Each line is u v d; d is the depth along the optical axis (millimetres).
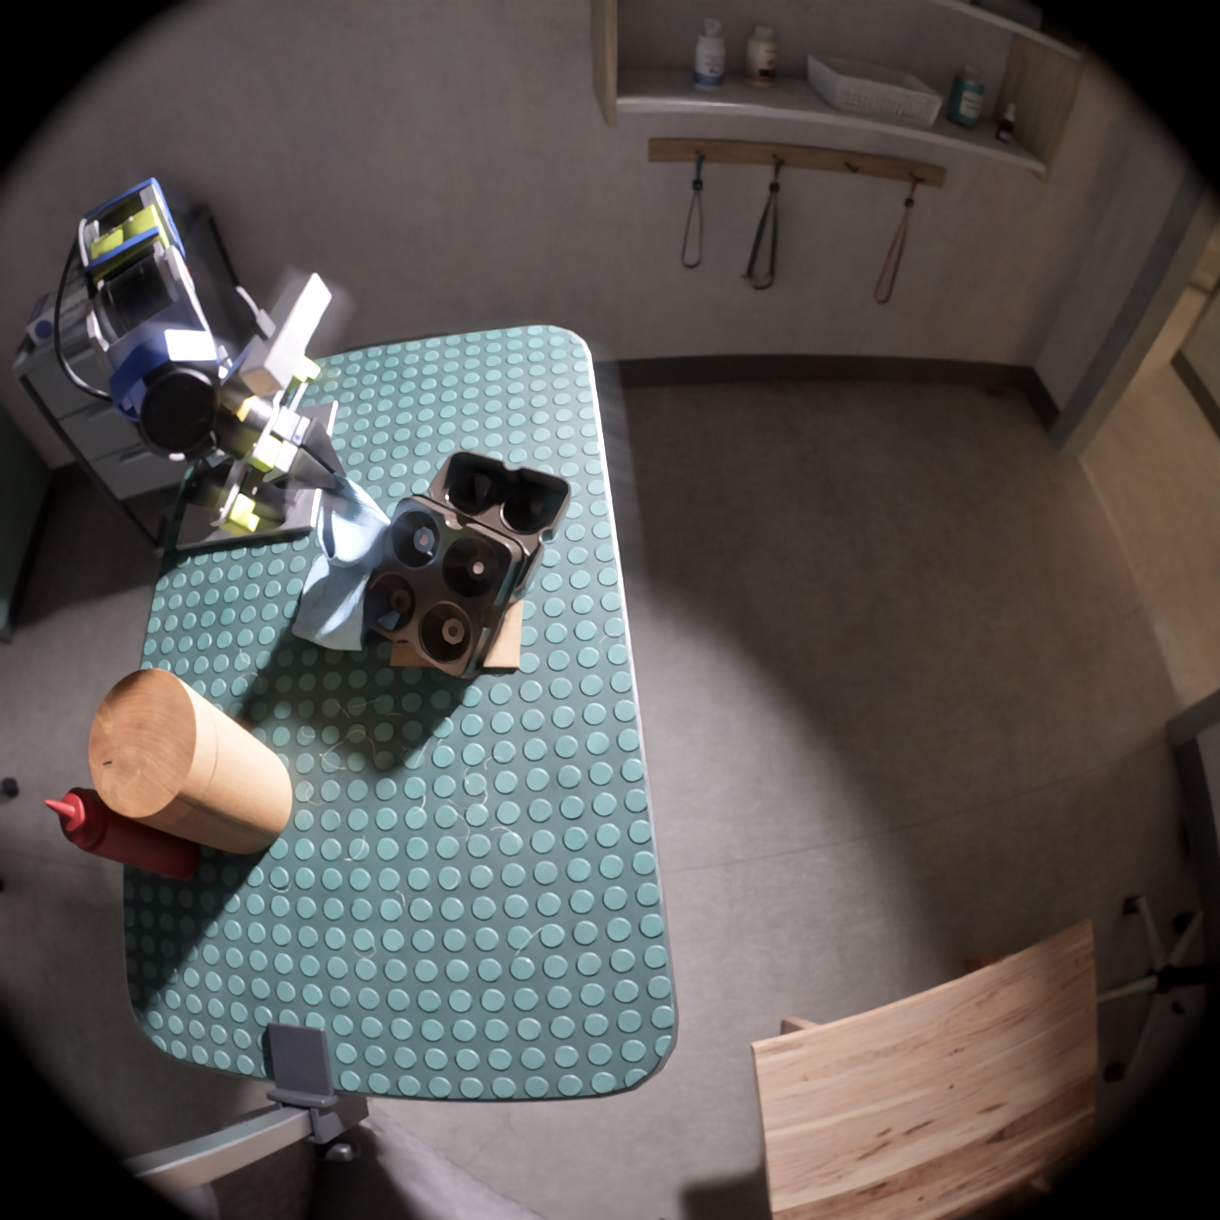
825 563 1618
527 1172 964
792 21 920
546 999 491
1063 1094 747
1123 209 1171
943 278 1560
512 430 773
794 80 1044
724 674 1486
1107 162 1093
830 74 902
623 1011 485
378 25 859
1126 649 1485
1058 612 1545
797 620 1546
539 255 1466
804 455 1781
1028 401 1928
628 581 1598
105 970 1097
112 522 1725
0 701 1424
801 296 1635
